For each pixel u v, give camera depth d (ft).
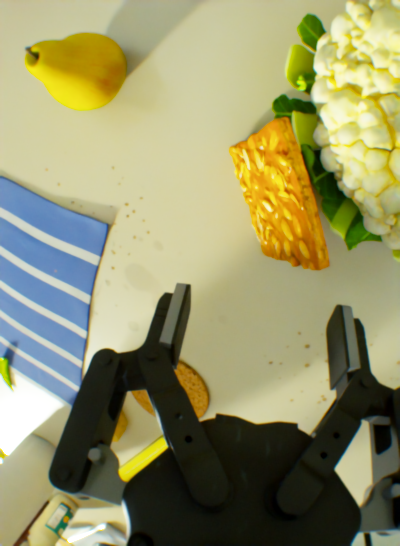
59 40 0.591
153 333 0.473
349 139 0.474
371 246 0.818
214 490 0.292
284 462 0.336
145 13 0.746
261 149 0.643
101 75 0.691
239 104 0.787
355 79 0.430
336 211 0.670
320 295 0.915
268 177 0.668
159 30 0.759
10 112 0.992
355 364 0.423
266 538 0.277
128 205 0.993
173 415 0.357
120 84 0.775
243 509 0.300
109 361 0.416
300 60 0.562
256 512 0.298
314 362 0.999
